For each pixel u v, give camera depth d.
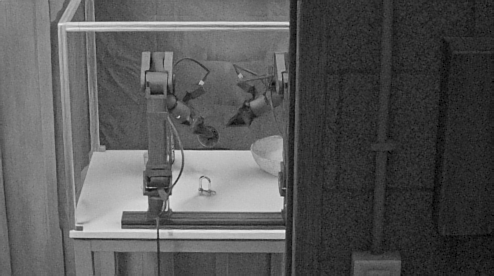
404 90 2.029
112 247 3.251
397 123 2.051
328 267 2.152
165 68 3.171
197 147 3.794
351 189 2.095
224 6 3.621
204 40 3.667
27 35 3.703
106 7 3.619
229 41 3.661
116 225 3.257
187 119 3.488
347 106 2.038
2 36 3.702
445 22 1.985
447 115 1.966
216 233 3.225
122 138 3.774
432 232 2.131
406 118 2.048
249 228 3.234
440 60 2.010
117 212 3.337
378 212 2.088
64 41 3.021
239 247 3.253
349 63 2.009
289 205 2.187
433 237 2.135
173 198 3.431
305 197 2.096
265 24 3.009
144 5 3.626
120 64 3.688
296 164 2.077
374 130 2.055
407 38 1.994
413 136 2.061
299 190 2.091
